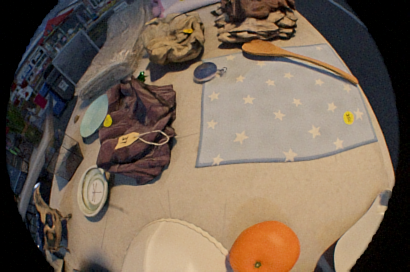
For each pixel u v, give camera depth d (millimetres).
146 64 416
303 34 284
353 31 1094
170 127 265
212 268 149
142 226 222
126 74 419
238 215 189
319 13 1383
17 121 428
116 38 543
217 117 260
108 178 285
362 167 150
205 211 205
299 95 228
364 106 176
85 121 387
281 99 236
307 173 180
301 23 304
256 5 315
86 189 281
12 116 392
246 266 123
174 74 348
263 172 202
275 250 117
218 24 379
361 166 151
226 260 162
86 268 211
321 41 260
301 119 212
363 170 148
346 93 198
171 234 182
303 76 239
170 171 248
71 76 1458
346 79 206
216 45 350
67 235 262
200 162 236
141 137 248
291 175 187
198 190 221
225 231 185
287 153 199
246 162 215
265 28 288
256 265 118
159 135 247
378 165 138
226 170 220
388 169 126
